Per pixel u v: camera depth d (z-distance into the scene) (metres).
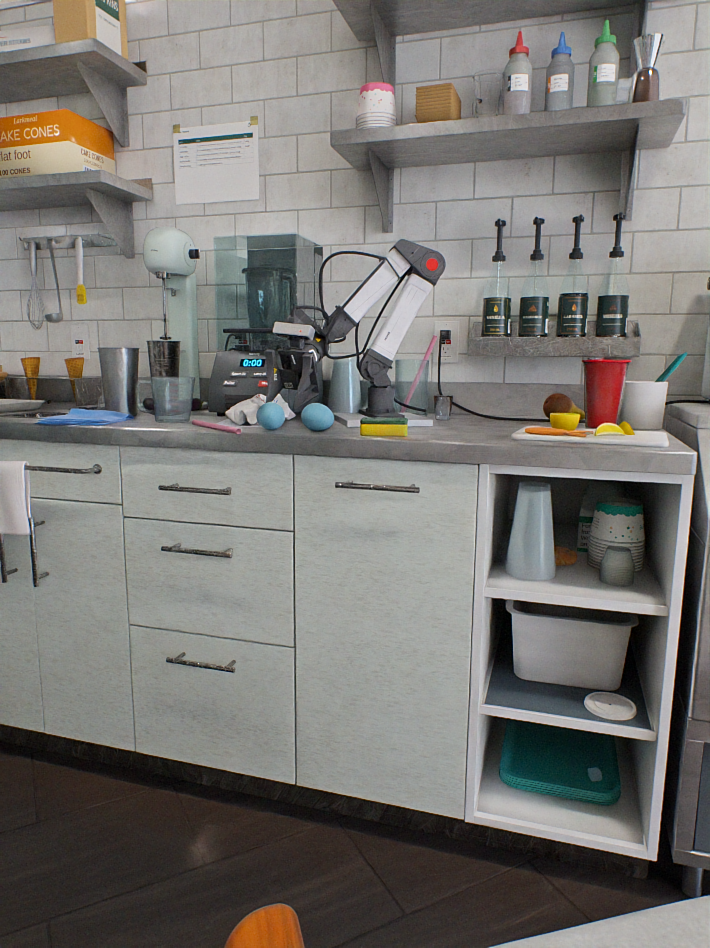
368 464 1.328
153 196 2.063
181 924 1.256
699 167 1.625
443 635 1.340
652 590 1.304
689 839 1.268
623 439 1.224
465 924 1.261
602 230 1.710
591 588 1.313
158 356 1.864
